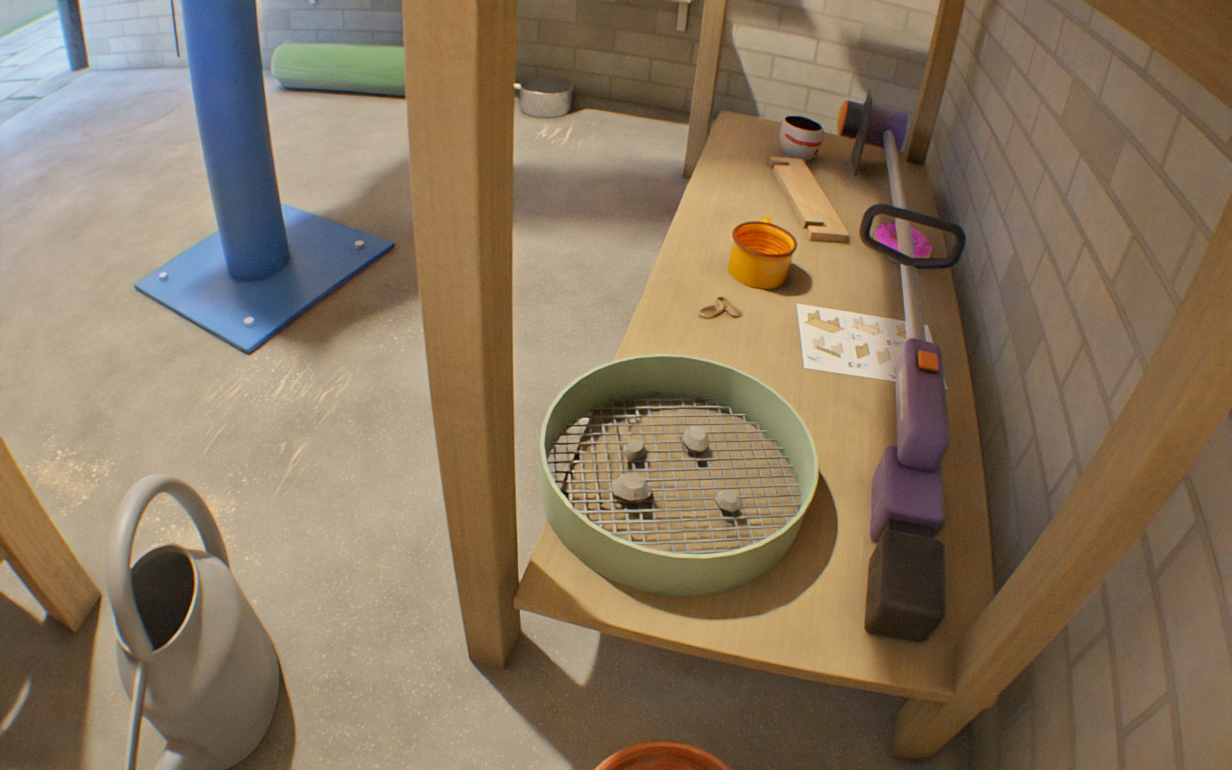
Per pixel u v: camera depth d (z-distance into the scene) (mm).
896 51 1803
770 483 834
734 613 704
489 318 505
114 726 681
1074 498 509
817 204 1314
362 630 837
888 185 1458
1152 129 608
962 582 739
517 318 1305
